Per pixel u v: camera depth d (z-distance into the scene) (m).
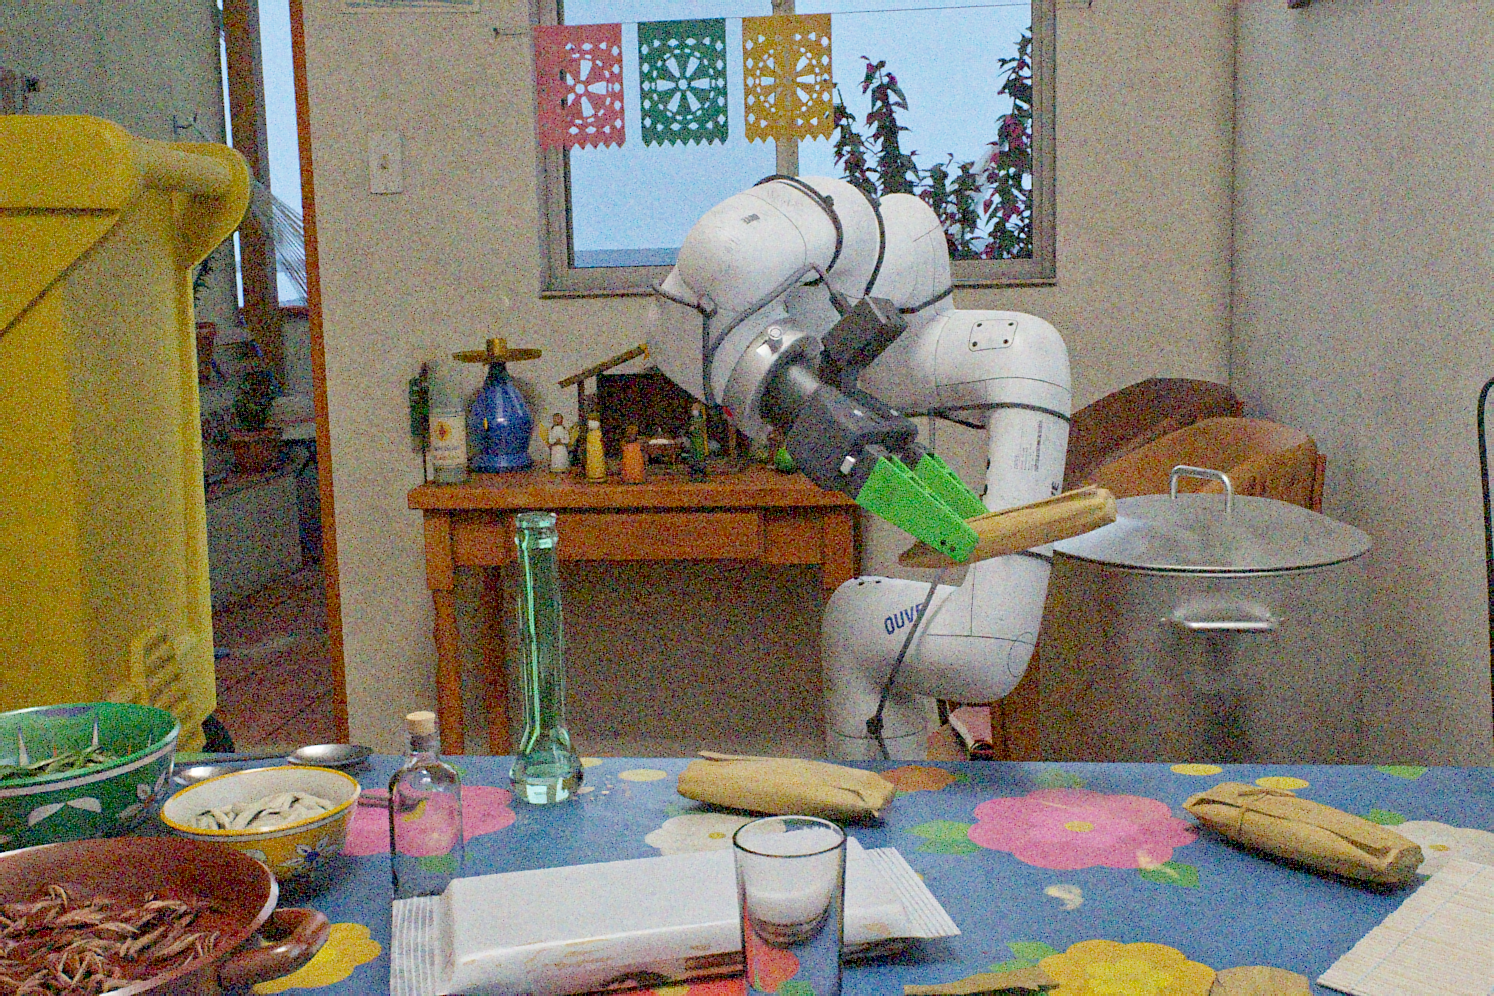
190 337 3.283
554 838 0.987
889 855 0.904
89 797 0.921
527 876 0.852
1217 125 2.984
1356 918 0.840
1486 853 0.920
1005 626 1.173
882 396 1.271
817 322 1.135
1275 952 0.804
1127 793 1.035
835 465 1.004
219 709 4.208
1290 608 1.495
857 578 1.268
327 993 0.790
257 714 4.153
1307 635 1.505
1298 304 2.412
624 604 3.256
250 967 0.686
